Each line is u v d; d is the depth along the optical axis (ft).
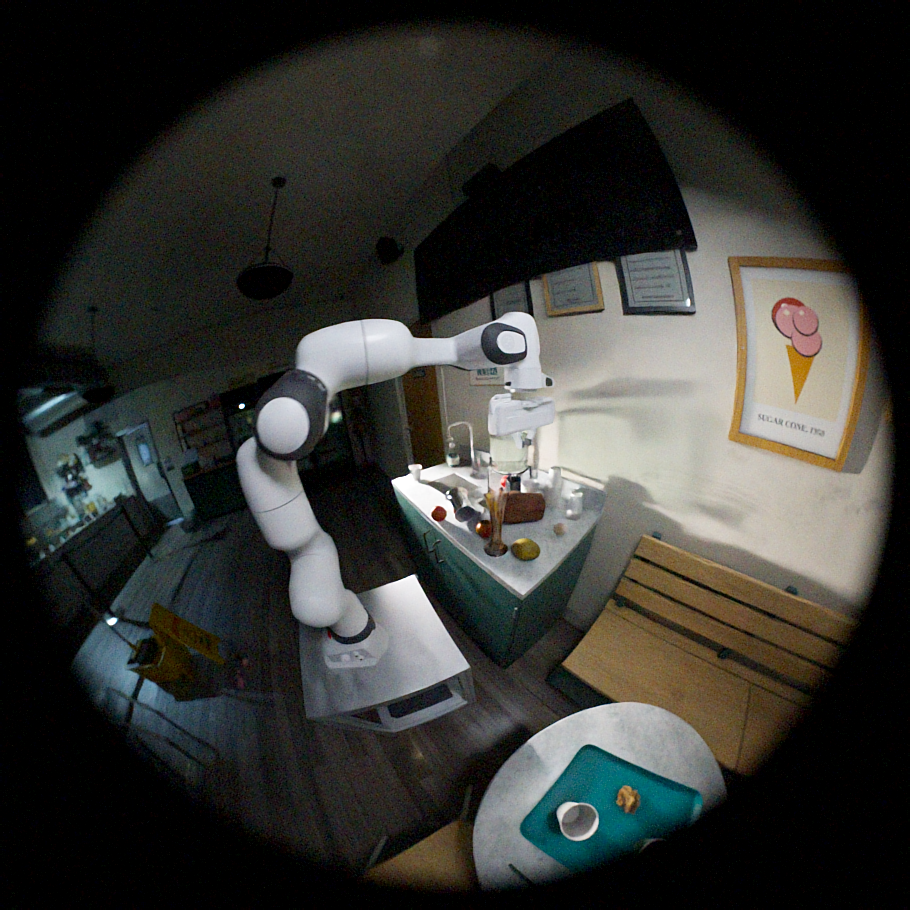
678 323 1.246
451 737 1.610
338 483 11.603
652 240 0.962
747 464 0.925
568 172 1.069
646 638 1.684
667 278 1.087
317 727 1.421
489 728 1.723
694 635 1.259
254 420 0.637
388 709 1.723
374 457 14.242
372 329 0.911
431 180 2.871
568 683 1.827
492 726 1.752
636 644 1.678
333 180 2.248
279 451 0.710
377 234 5.348
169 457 6.151
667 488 1.820
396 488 4.208
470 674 1.423
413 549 4.637
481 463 4.657
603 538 2.724
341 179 2.306
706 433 1.316
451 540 2.690
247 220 2.172
